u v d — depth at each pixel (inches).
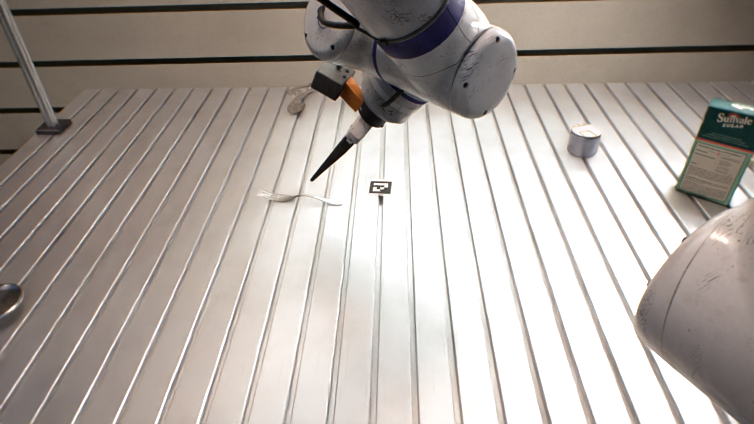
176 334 30.07
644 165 42.24
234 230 38.18
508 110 50.61
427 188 40.73
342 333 29.73
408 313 30.75
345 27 21.63
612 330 29.24
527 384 26.71
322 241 36.14
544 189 40.70
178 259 35.17
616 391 26.22
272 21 58.56
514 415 25.38
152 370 28.17
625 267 33.13
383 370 27.67
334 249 35.43
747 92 51.92
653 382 26.56
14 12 58.74
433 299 31.53
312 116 51.01
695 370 16.79
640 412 25.28
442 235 36.24
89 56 61.63
